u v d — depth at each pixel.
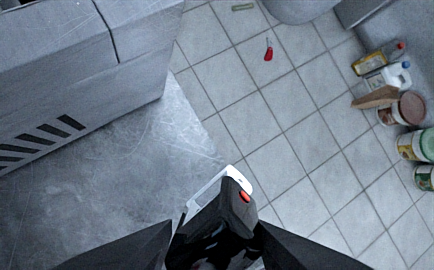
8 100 0.195
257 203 1.445
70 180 0.418
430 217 1.762
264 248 0.121
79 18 0.176
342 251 1.549
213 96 1.456
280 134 1.538
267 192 1.469
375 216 1.644
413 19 1.460
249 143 1.478
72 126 0.337
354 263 0.079
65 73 0.203
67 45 0.172
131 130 0.453
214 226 0.107
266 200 1.461
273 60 1.589
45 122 0.275
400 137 1.741
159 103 0.472
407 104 1.581
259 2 1.615
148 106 0.466
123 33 0.194
